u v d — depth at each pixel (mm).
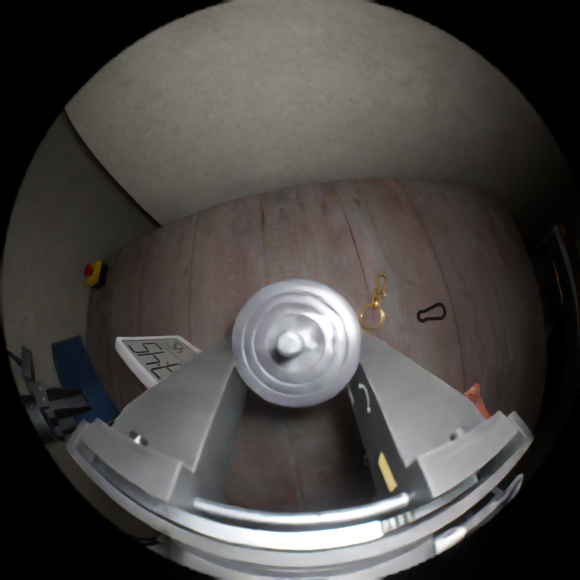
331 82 202
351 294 309
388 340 281
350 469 218
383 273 313
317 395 69
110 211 537
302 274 327
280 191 391
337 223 351
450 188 362
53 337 204
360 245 333
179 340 301
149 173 310
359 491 197
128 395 285
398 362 70
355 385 76
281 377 72
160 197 395
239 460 238
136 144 218
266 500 203
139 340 218
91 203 401
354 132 325
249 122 279
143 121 176
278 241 351
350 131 323
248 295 326
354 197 367
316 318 77
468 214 334
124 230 654
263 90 211
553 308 532
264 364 73
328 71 176
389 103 236
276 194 389
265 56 133
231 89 193
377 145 358
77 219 335
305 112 273
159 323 329
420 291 297
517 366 208
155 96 135
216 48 85
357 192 371
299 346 55
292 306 79
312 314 77
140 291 358
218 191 445
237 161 370
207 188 424
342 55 134
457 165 373
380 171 443
